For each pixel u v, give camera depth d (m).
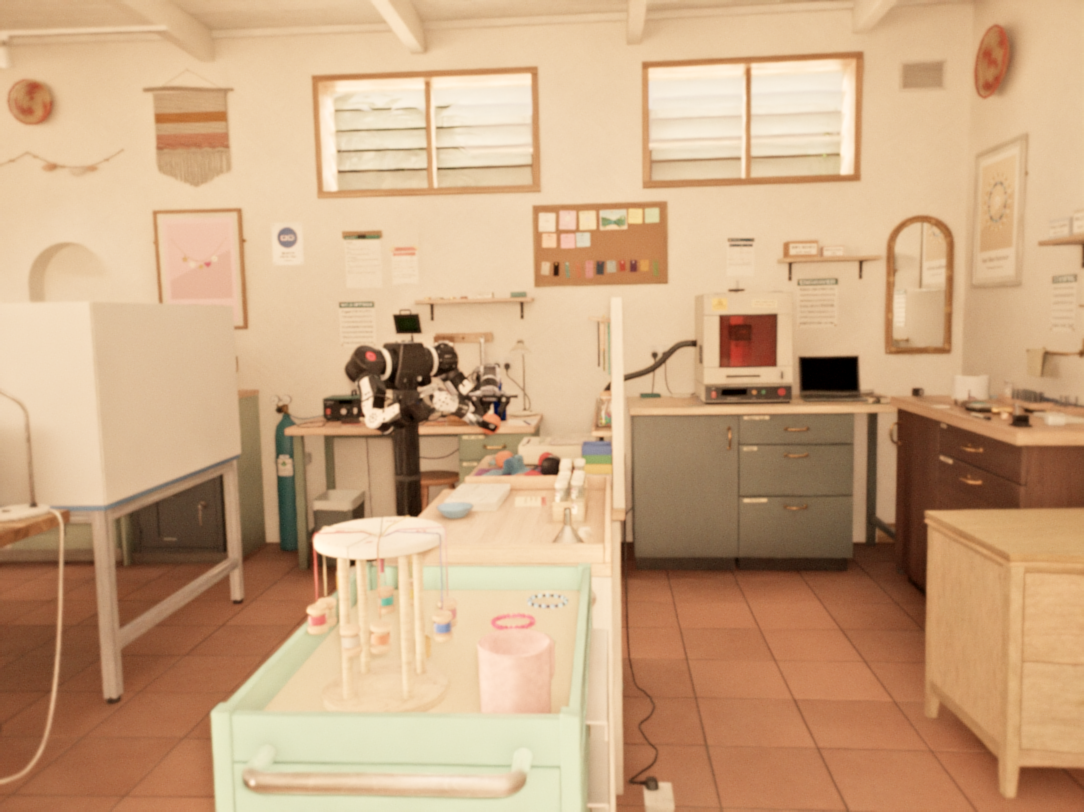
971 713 2.495
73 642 3.604
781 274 4.785
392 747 0.901
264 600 4.087
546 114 4.792
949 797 2.335
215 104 4.902
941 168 4.668
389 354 2.753
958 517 2.652
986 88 4.307
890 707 2.861
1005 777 2.322
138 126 4.968
